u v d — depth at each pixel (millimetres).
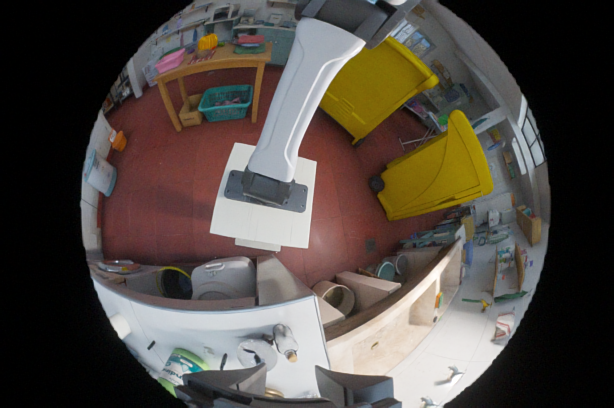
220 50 497
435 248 1124
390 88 899
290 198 351
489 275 559
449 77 1545
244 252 1040
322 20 59
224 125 1168
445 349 281
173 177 888
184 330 140
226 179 309
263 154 165
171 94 895
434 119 1430
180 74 419
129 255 492
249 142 1240
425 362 283
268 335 216
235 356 169
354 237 1444
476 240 1475
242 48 531
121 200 515
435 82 528
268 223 328
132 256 516
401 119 2654
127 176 583
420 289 498
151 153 776
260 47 587
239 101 1181
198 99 965
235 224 299
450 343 297
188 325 151
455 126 617
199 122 1030
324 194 1418
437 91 2345
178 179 909
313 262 1233
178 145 938
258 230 316
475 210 2193
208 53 429
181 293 614
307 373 208
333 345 314
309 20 54
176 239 819
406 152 2288
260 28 813
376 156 1867
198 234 917
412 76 684
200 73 1110
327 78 104
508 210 1067
